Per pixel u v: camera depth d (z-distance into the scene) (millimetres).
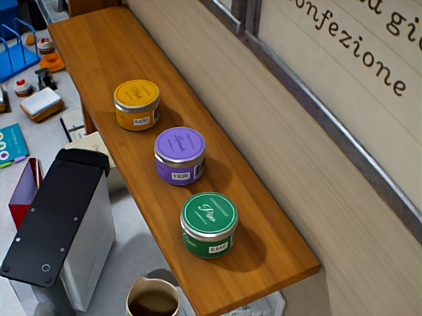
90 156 1084
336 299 778
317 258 790
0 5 1886
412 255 579
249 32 709
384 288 653
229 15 738
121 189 1371
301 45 617
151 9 1053
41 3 1686
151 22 1080
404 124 506
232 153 897
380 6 468
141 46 1076
